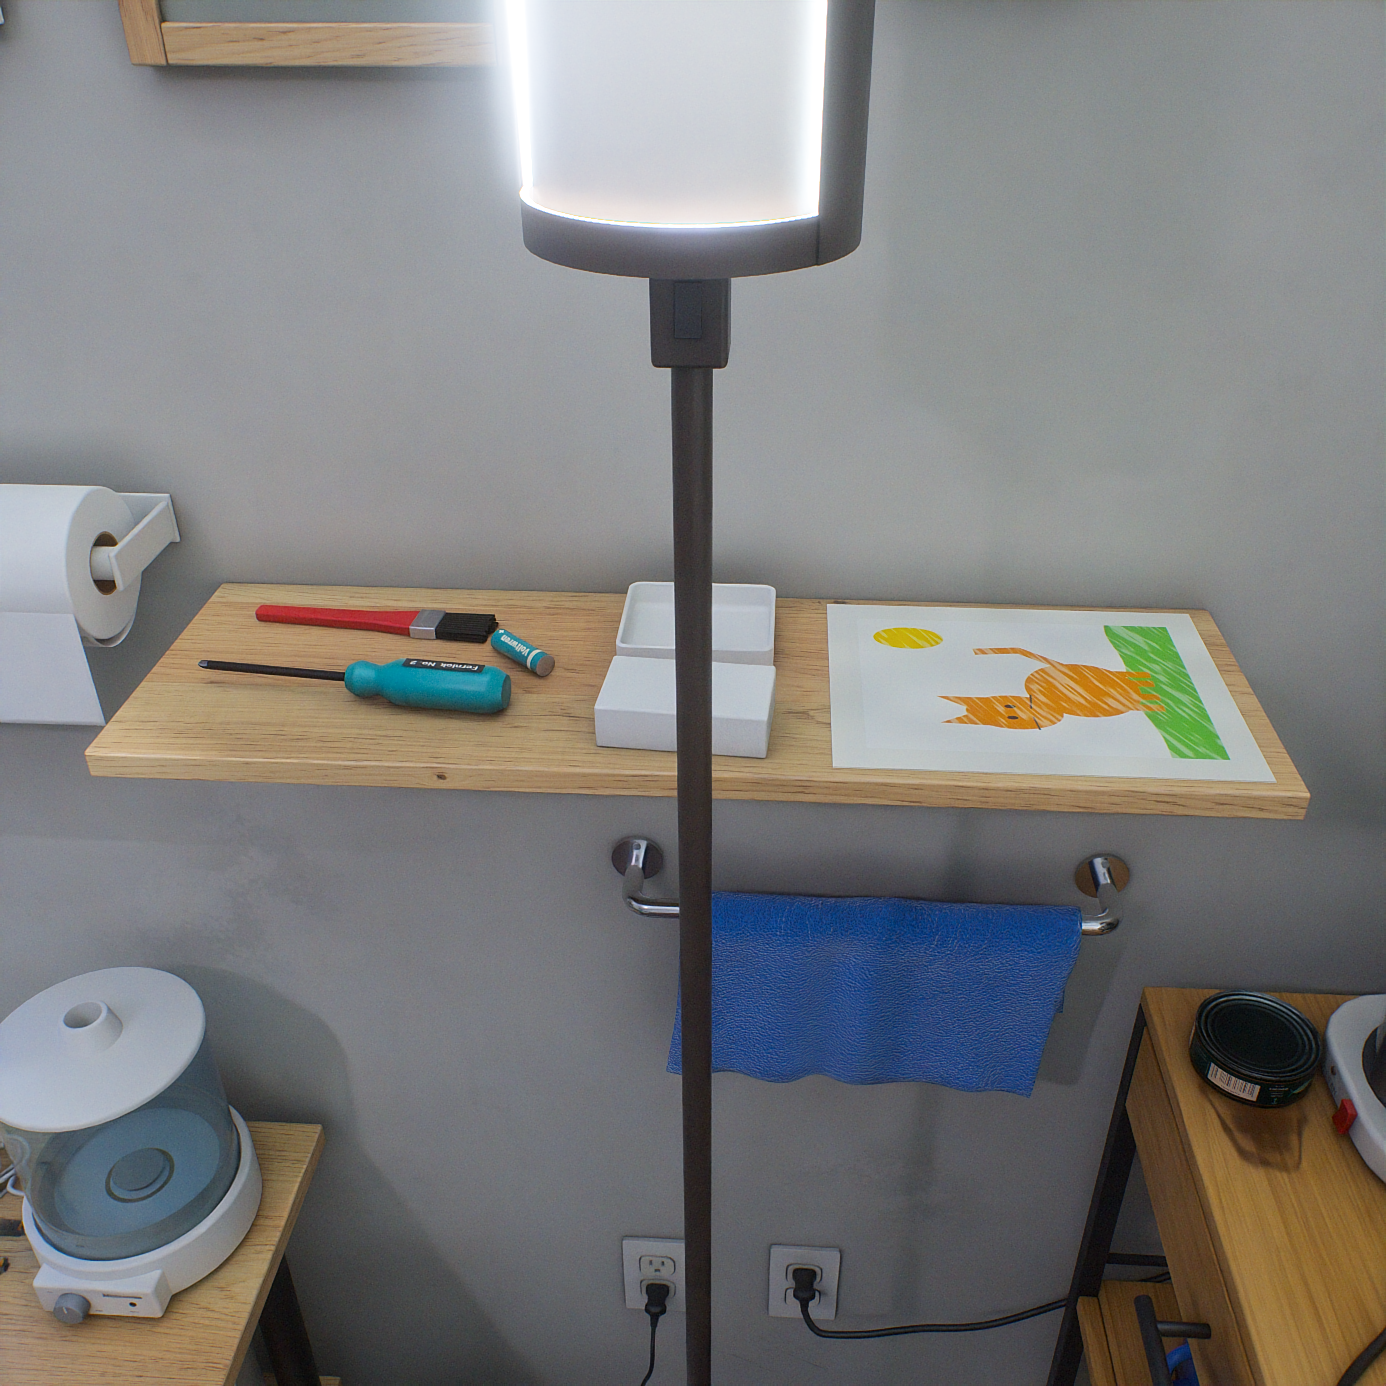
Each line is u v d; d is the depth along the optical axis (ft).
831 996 3.364
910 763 2.452
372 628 2.887
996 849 3.382
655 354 1.758
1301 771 3.195
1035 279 2.614
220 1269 3.606
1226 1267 2.678
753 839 3.415
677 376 1.802
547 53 1.497
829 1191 4.149
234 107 2.538
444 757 2.477
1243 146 2.460
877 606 2.981
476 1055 3.920
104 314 2.775
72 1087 3.219
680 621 2.007
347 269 2.691
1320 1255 2.679
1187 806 2.397
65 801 3.496
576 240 1.559
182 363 2.822
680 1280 4.417
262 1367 4.901
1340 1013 3.102
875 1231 4.241
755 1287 4.443
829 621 2.921
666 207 1.512
